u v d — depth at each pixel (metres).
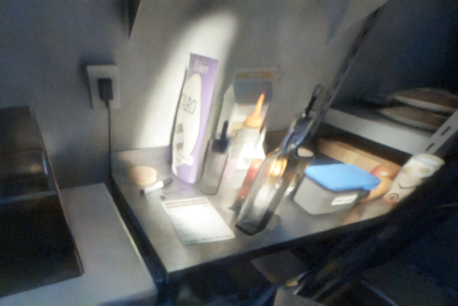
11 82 0.499
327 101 0.780
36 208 0.574
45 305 0.387
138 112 0.631
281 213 0.581
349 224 0.557
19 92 0.516
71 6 0.445
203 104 0.515
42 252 0.468
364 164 0.764
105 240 0.501
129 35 0.496
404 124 0.668
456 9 0.711
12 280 0.418
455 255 1.187
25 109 0.440
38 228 0.520
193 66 0.536
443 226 1.198
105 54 0.516
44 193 0.628
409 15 0.677
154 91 0.605
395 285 0.940
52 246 0.481
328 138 0.870
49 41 0.471
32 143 0.325
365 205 0.613
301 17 0.589
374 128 0.687
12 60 0.474
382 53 0.741
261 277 0.942
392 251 1.343
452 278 1.220
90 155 0.677
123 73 0.553
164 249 0.485
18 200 0.603
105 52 0.513
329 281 1.432
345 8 0.596
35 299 0.395
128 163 0.714
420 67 0.833
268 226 0.543
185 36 0.539
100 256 0.468
